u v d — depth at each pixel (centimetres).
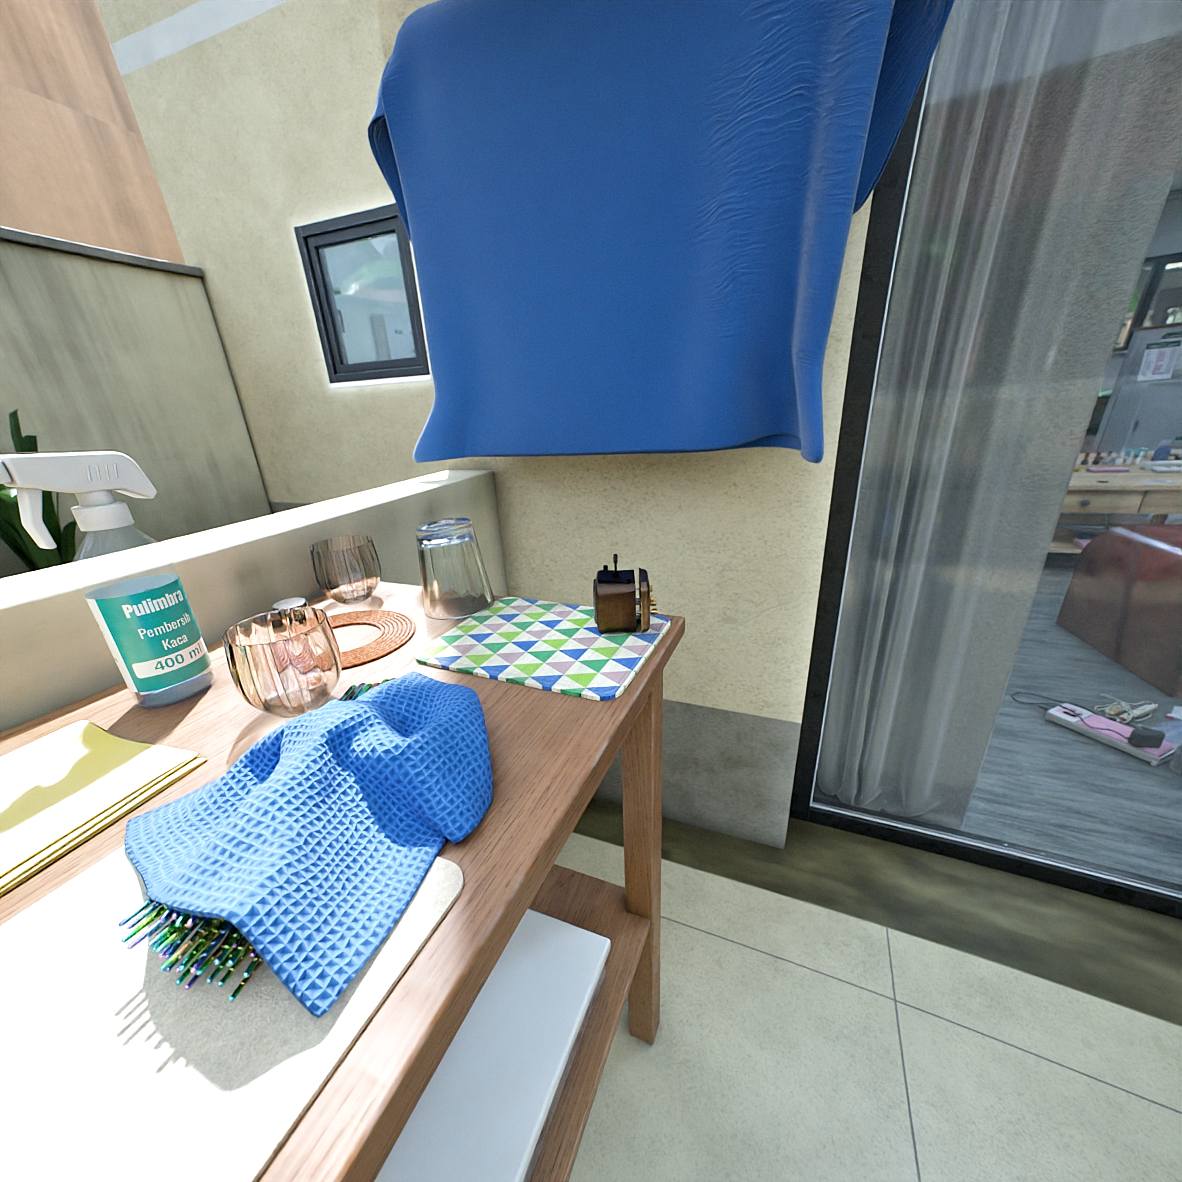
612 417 86.7
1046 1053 83.1
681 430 82.3
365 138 264.6
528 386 90.7
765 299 71.4
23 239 267.4
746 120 64.5
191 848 31.5
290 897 23.9
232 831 25.9
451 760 32.9
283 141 282.9
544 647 54.3
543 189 77.9
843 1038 85.3
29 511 39.7
